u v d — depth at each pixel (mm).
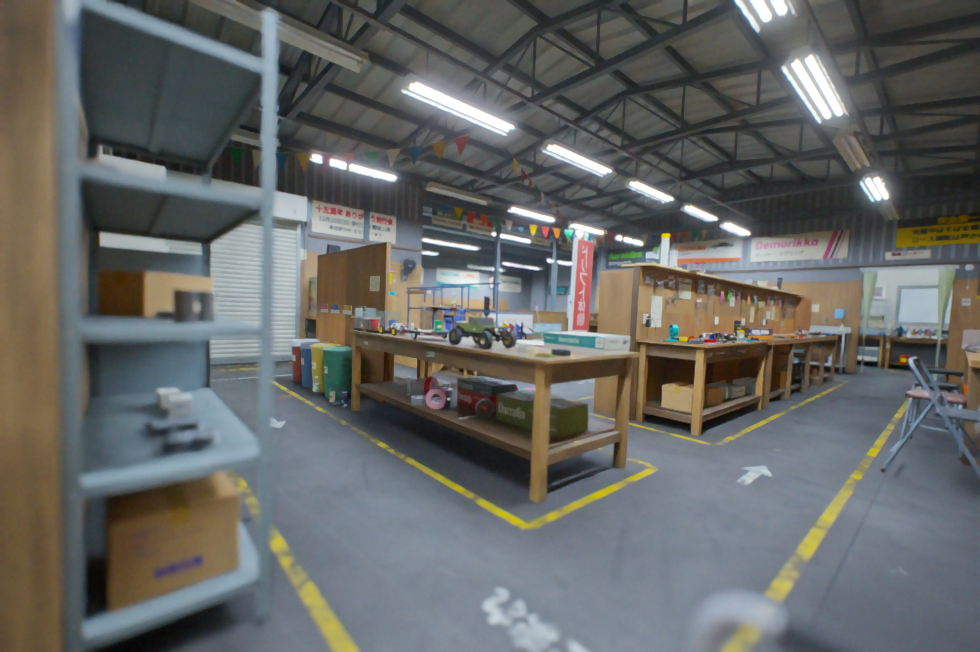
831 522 2046
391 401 3324
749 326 5863
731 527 1959
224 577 1257
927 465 2944
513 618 1326
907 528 2017
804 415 4361
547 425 2134
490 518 1954
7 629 881
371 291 4300
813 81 3286
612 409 4007
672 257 4082
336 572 1518
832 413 4511
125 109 1518
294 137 6372
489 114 3996
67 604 985
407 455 2735
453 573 1539
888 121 5364
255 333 1215
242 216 1468
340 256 4902
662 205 10633
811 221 8674
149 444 1292
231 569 1289
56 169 927
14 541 879
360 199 7460
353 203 7381
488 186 7692
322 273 5341
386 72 5169
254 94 1335
